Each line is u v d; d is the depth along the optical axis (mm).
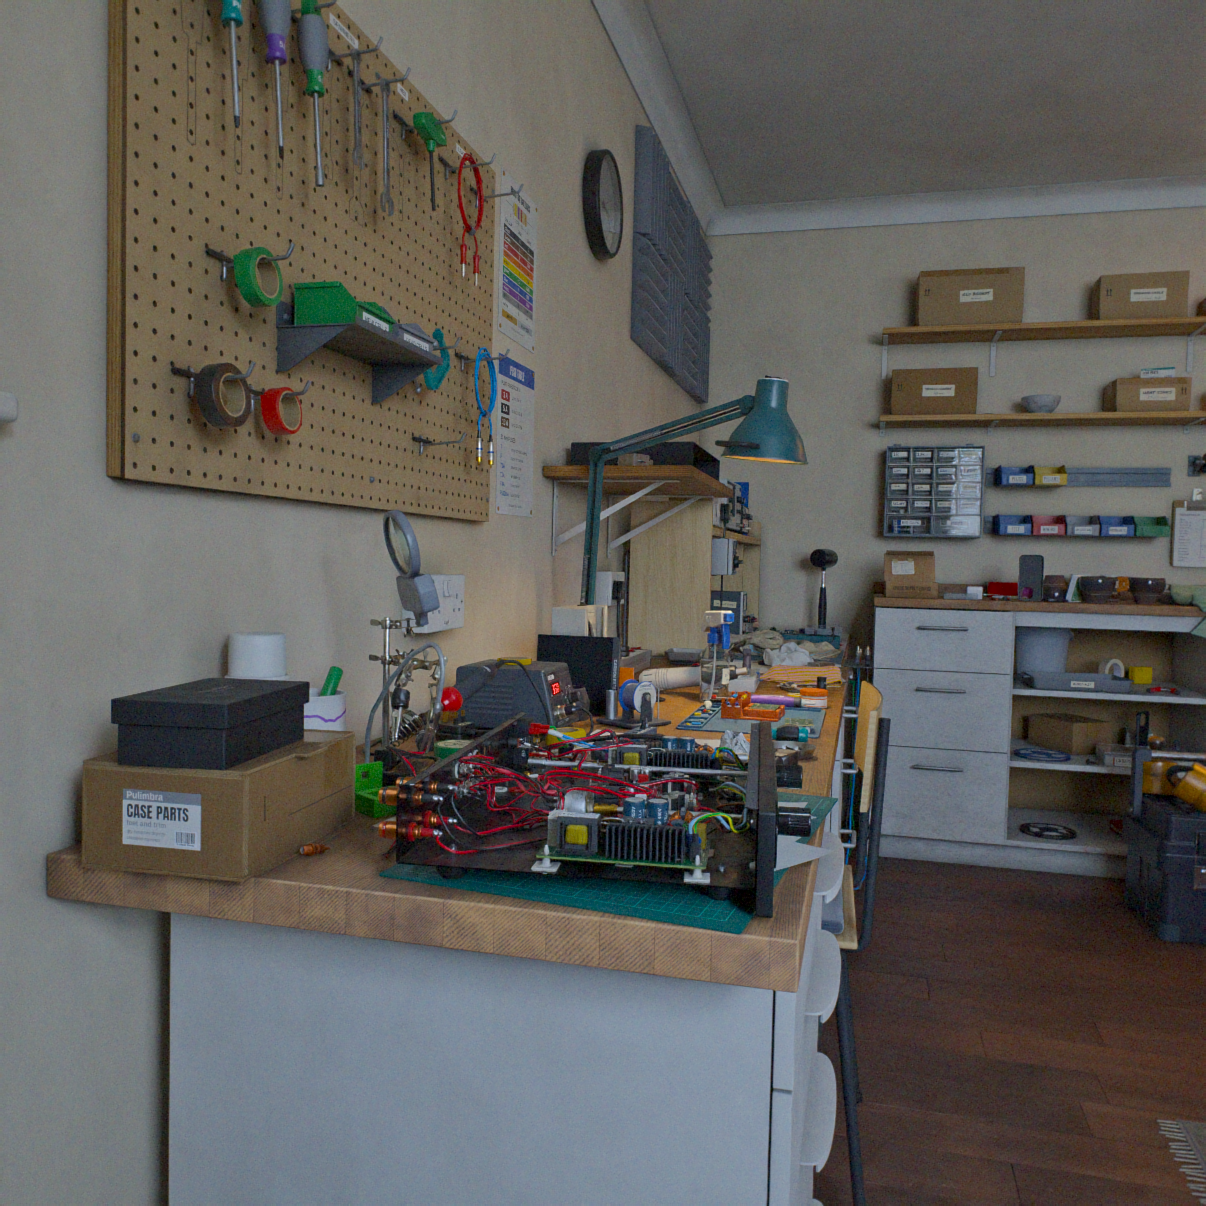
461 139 1625
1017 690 3354
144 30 921
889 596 3459
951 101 3041
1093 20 2577
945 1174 1680
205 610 1070
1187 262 3647
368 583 1419
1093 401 3741
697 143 3373
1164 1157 1744
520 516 2029
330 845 910
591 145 2439
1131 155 3404
